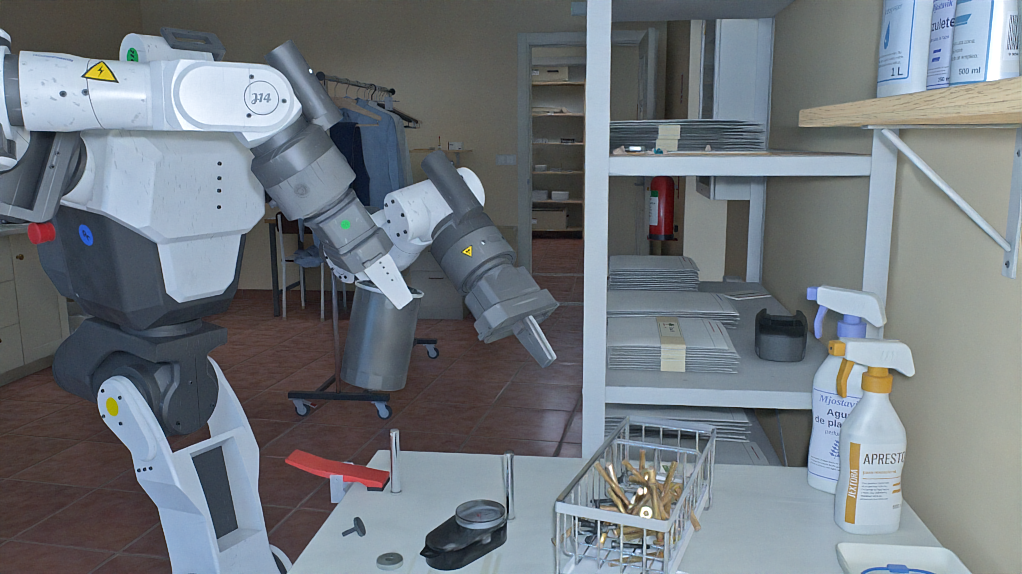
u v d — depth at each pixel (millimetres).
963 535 958
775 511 1025
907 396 1142
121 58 1126
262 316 6202
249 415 3964
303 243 6718
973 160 948
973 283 943
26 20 5256
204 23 6493
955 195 846
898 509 959
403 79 6383
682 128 1571
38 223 1182
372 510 1034
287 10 6396
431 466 1172
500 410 4018
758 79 2117
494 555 920
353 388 4386
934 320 1053
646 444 963
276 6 6401
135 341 1194
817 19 1672
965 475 956
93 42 5942
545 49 7618
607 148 1216
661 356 1360
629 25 6111
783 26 1999
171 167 1091
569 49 7592
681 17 2066
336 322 3828
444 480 1124
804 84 1775
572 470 1155
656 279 1954
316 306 6561
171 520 1239
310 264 5969
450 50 6301
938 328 1040
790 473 1141
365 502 1056
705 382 1300
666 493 911
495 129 6366
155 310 1148
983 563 907
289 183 826
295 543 2702
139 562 2584
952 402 995
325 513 2919
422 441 3610
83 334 1258
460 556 889
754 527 983
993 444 888
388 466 1173
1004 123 812
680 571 855
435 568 890
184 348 1215
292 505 2983
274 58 825
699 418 1831
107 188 1058
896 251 1195
